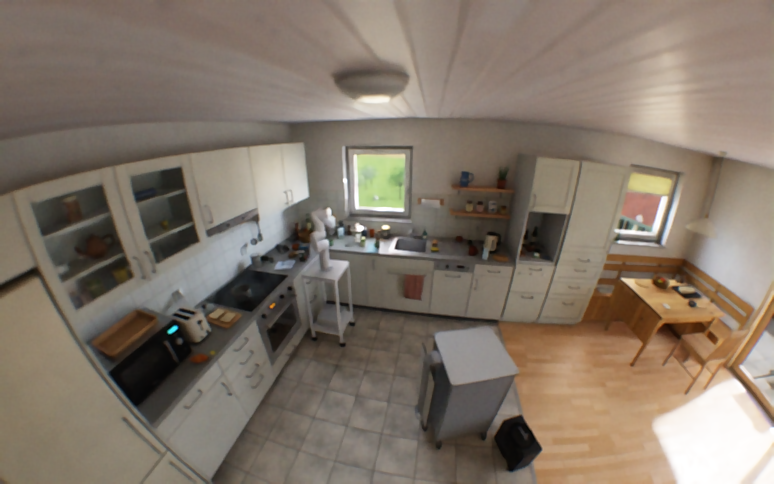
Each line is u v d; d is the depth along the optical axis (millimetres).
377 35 491
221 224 1714
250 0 303
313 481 1350
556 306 2591
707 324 1578
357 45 551
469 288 2717
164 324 1212
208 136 1846
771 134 370
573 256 2333
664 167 2156
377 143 2912
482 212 2847
